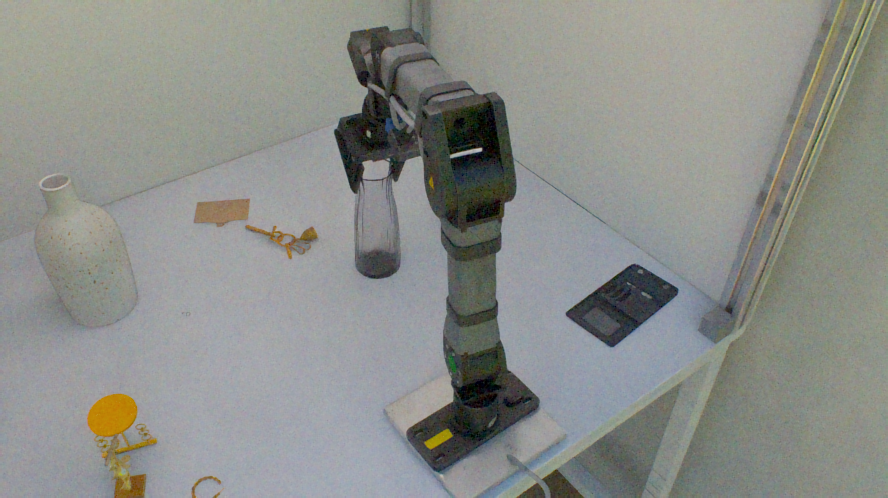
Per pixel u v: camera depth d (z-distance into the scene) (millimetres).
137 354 1139
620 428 1815
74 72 1255
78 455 1003
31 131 1265
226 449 1012
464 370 934
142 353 1140
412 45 917
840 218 1110
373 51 974
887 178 1027
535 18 1330
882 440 1196
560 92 1352
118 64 1292
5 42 1167
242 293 1241
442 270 1289
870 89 1000
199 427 1039
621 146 1277
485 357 944
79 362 1126
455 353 940
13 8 1148
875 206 1057
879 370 1152
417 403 1055
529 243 1345
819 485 1346
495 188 800
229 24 1375
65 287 1112
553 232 1369
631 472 1849
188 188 1463
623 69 1205
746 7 985
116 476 923
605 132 1296
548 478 2011
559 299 1237
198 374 1110
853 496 1290
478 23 1471
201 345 1154
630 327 1183
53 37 1205
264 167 1519
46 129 1278
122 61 1293
